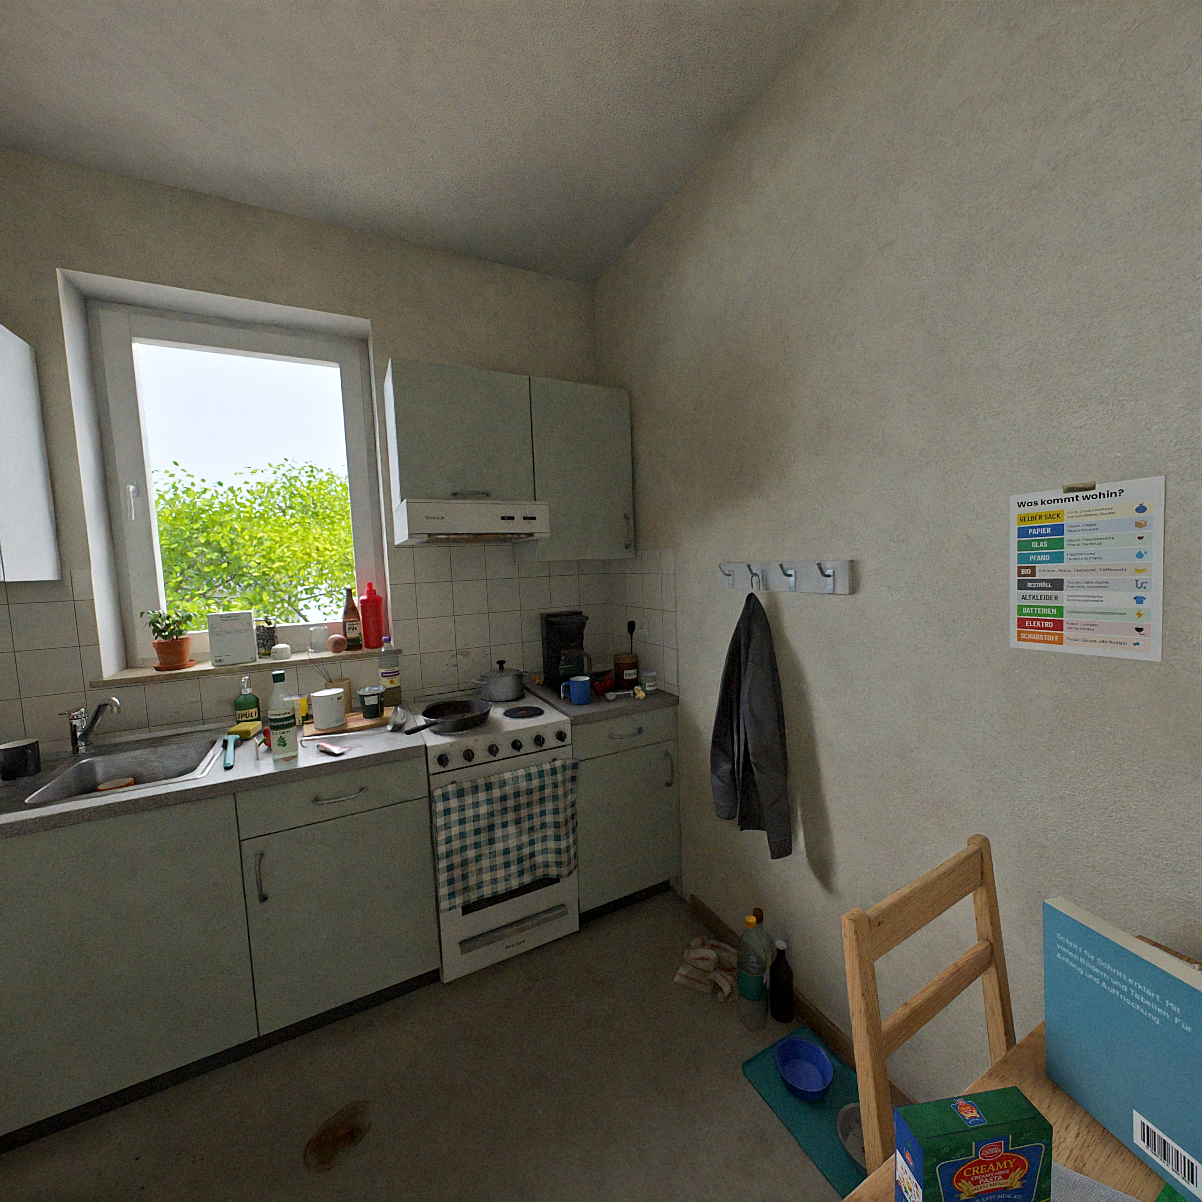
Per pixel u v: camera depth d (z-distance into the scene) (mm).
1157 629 820
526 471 1984
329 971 1518
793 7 1231
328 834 1498
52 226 1592
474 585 2243
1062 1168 529
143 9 1180
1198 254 754
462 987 1708
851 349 1264
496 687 2064
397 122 1504
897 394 1169
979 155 993
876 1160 725
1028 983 1018
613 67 1363
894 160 1138
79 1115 1326
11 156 1544
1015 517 981
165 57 1291
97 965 1275
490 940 1706
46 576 1549
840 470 1316
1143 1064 532
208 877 1370
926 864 1187
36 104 1403
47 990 1235
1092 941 571
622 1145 1228
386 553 2106
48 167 1581
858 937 729
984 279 1000
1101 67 832
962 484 1061
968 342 1033
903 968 1257
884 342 1188
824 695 1410
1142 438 820
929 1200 453
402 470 1779
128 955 1302
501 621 2307
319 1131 1285
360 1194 1152
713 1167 1177
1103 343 853
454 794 1579
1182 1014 498
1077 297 879
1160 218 786
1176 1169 510
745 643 1564
